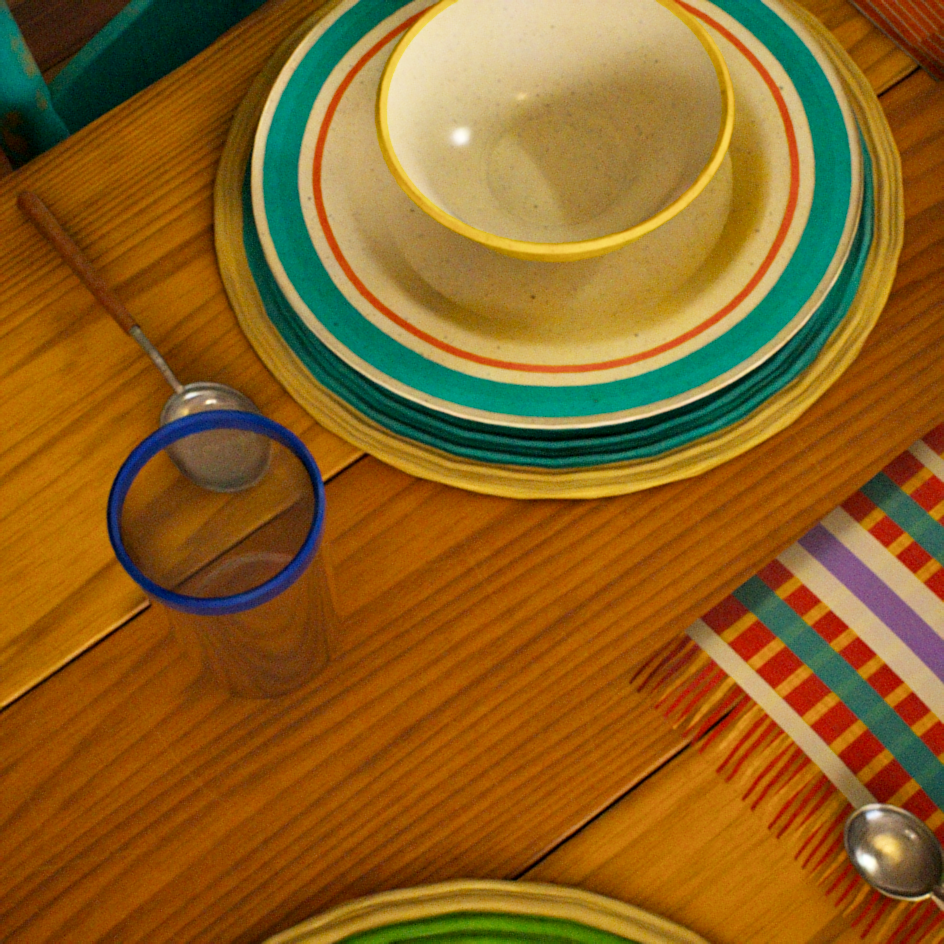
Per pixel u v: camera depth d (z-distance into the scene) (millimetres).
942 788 756
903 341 844
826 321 844
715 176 872
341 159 872
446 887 746
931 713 769
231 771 776
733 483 819
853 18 920
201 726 785
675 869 750
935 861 738
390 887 753
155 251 883
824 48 906
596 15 865
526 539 813
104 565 818
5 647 804
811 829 754
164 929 750
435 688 787
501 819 762
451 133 865
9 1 1911
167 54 1016
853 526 805
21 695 796
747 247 843
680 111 854
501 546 812
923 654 780
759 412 826
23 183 903
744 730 773
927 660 779
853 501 810
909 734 766
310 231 855
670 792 764
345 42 898
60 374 858
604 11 862
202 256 881
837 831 753
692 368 815
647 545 809
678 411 829
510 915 740
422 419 833
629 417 806
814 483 817
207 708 788
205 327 865
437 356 825
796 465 821
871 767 761
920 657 779
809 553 801
